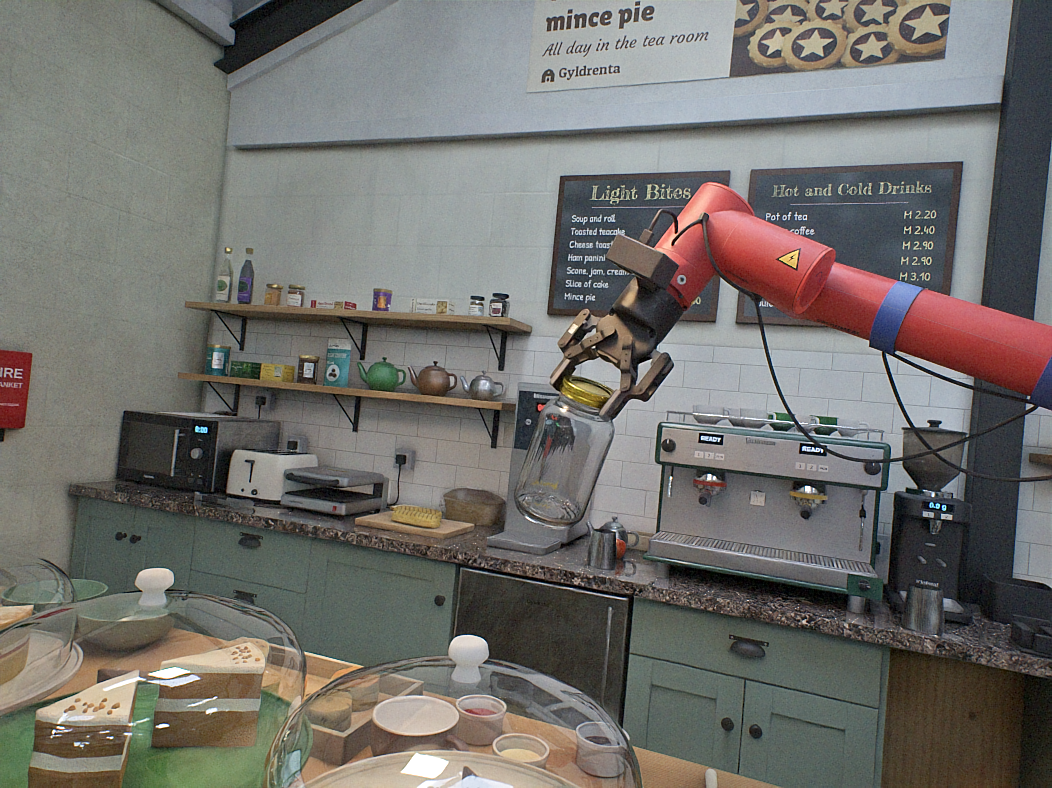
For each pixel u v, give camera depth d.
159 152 3.120
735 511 2.203
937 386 2.345
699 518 2.240
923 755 2.219
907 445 2.366
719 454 2.079
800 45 2.551
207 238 3.398
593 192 2.775
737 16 2.633
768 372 2.529
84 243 2.836
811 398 2.475
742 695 1.949
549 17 2.896
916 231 2.376
